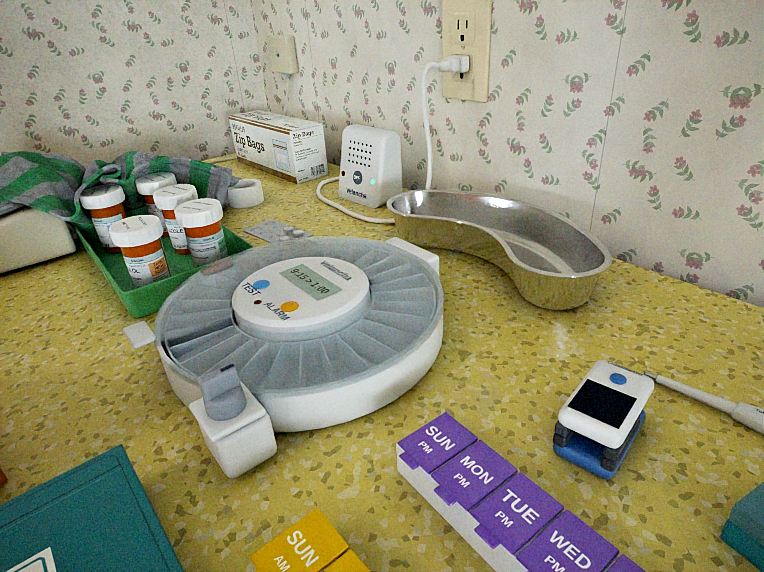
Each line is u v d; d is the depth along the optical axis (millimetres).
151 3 806
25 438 321
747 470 267
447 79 594
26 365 389
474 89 568
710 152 409
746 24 362
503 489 238
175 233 525
